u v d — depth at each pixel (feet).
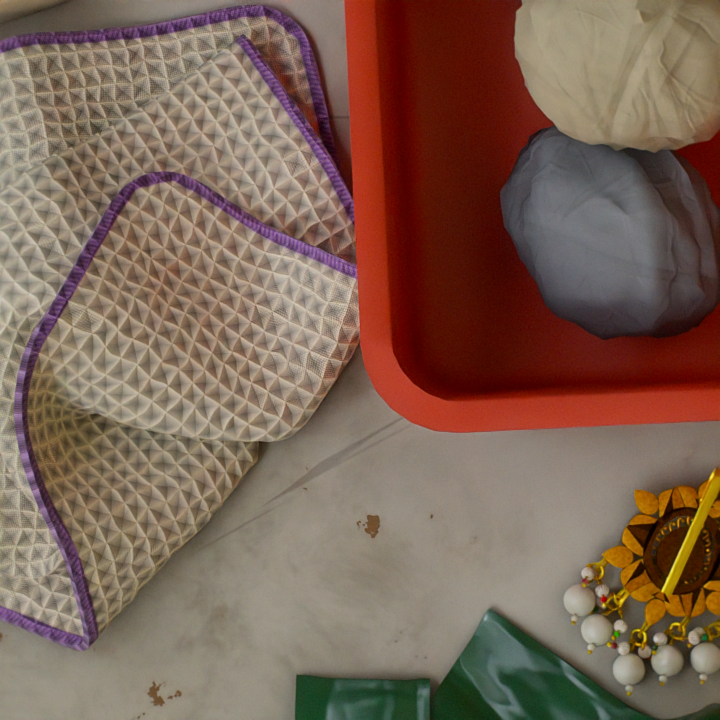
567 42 1.869
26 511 2.078
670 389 1.877
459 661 2.083
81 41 2.123
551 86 1.889
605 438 2.113
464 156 2.133
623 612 2.095
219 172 2.103
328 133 2.137
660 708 2.085
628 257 1.953
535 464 2.111
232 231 2.083
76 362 1.985
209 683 2.089
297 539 2.104
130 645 2.094
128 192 2.044
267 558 2.102
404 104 2.126
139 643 2.094
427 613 2.096
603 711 2.073
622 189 1.956
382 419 2.116
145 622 2.096
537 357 2.112
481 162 2.132
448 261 2.122
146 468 2.042
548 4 1.880
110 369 1.993
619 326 1.999
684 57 1.867
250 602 2.098
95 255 2.006
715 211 2.008
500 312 2.117
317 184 2.105
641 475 2.109
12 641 2.094
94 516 1.988
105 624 2.037
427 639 2.093
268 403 2.045
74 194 2.036
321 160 2.101
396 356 1.887
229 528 2.105
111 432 2.060
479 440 2.113
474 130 2.136
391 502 2.107
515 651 2.081
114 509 2.001
